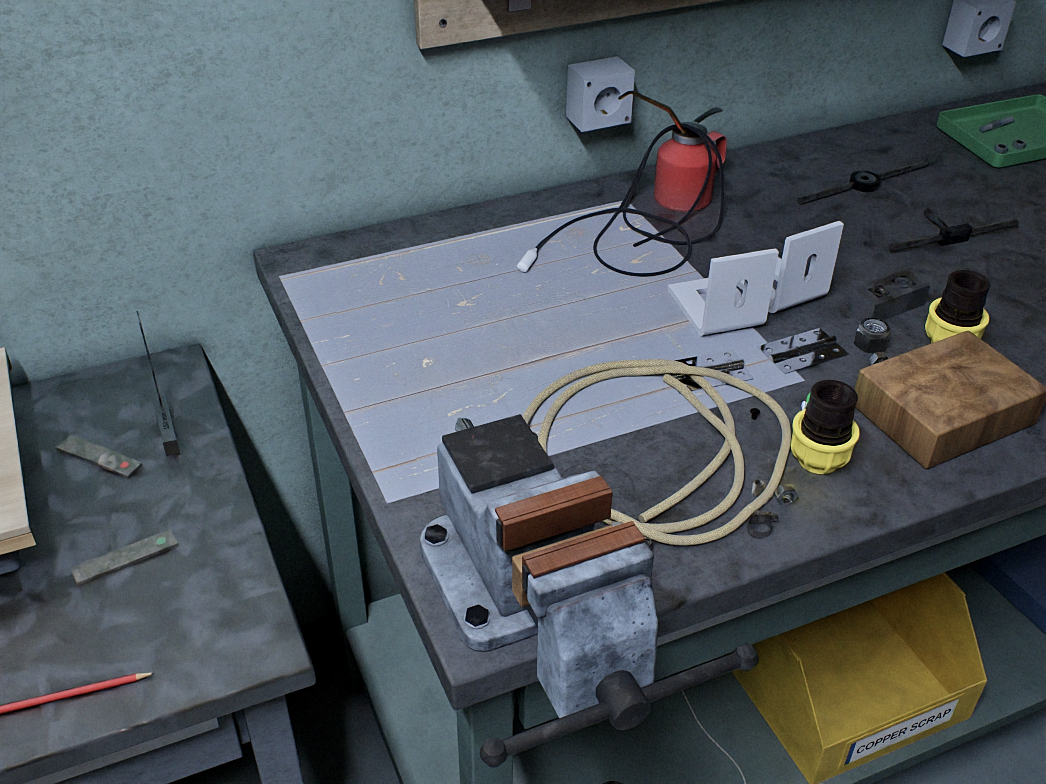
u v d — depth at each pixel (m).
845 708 1.779
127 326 1.469
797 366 1.289
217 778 1.875
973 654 1.718
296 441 1.704
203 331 1.520
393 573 1.084
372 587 1.975
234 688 1.096
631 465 1.164
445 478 1.045
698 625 1.088
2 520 1.147
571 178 1.618
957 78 1.813
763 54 1.625
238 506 1.285
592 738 1.736
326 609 1.961
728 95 1.644
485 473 1.000
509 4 1.385
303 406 1.669
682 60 1.574
